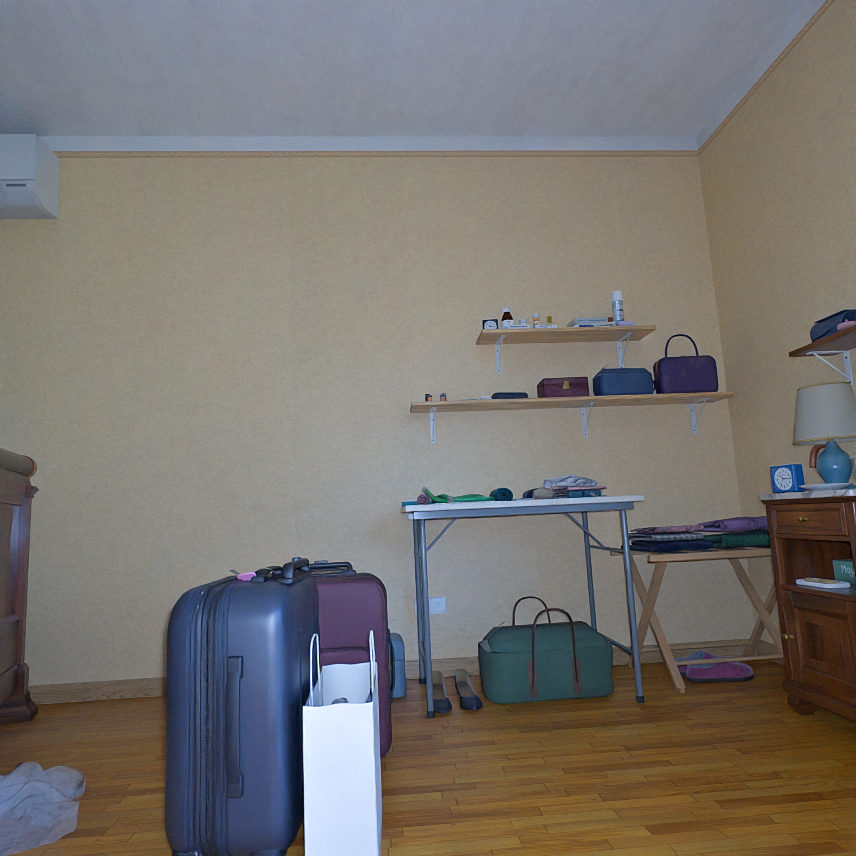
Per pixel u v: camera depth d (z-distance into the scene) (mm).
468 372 2790
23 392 2637
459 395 2772
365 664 1449
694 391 2703
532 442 2763
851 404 1958
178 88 2545
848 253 2102
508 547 2686
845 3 2076
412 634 2604
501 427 2763
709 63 2546
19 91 2519
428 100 2691
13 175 2569
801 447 2372
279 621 1163
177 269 2765
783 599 1982
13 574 2268
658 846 1224
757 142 2573
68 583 2536
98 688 2474
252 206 2834
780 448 2496
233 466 2654
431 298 2830
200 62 2408
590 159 2992
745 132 2652
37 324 2684
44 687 2460
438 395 2765
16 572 2304
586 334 2724
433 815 1395
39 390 2643
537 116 2835
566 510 2183
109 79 2476
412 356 2783
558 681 2185
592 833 1285
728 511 2781
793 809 1345
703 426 2832
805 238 2308
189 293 2753
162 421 2661
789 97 2368
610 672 2226
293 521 2638
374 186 2892
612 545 2720
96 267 2740
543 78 2588
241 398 2700
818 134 2222
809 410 2003
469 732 1914
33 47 2295
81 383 2660
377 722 1345
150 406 2667
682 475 2790
